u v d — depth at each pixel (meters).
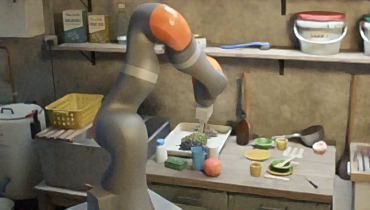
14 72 3.089
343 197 2.353
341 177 2.534
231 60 2.621
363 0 2.325
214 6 2.565
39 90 3.067
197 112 2.118
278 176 2.154
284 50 2.386
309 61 2.492
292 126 2.619
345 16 2.252
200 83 1.988
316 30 2.213
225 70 2.647
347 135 2.539
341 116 2.520
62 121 2.542
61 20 2.874
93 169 2.446
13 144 2.753
